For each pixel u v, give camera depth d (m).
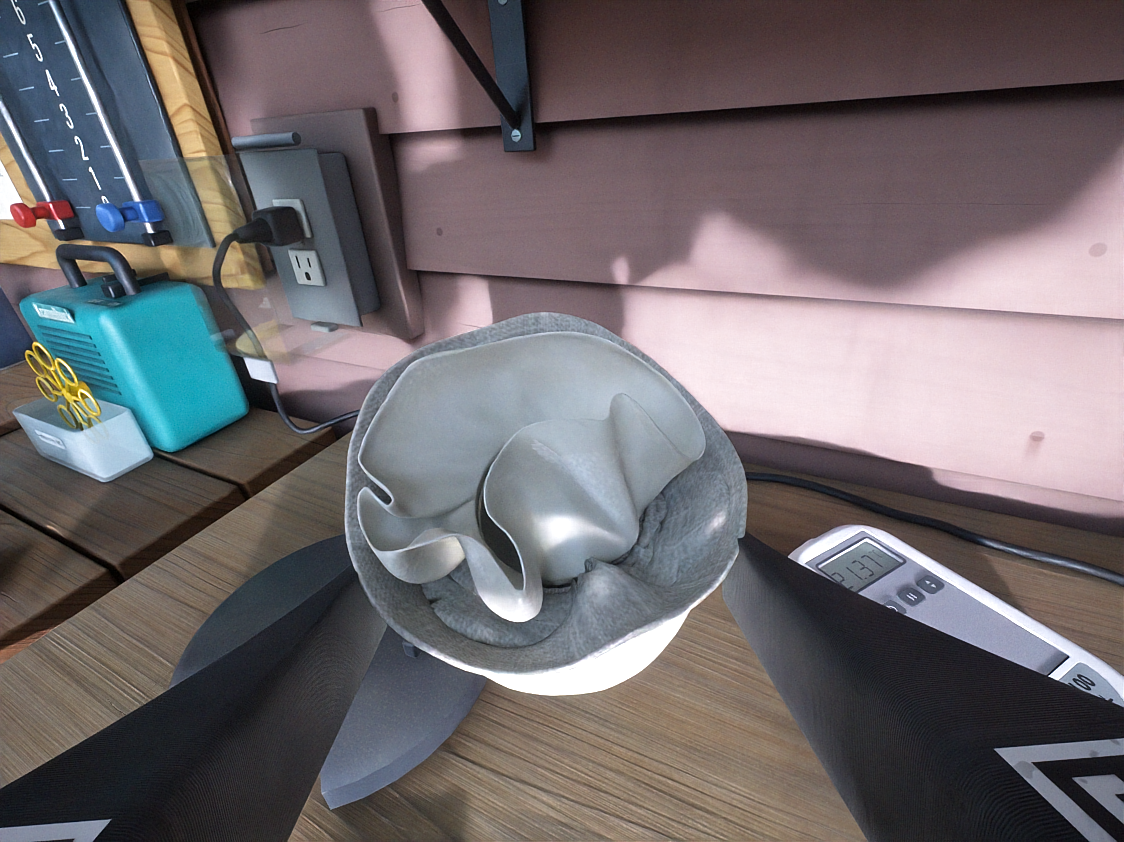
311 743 0.094
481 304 0.463
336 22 0.401
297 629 0.098
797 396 0.368
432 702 0.229
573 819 0.208
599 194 0.369
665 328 0.395
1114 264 0.263
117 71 0.458
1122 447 0.297
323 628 0.103
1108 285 0.267
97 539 0.443
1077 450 0.307
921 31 0.256
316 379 0.625
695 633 0.275
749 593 0.118
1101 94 0.246
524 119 0.354
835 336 0.345
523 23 0.327
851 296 0.320
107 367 0.508
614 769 0.222
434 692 0.232
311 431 0.492
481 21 0.351
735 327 0.371
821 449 0.387
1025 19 0.239
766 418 0.383
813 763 0.218
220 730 0.073
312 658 0.097
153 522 0.456
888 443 0.352
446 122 0.388
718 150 0.326
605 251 0.381
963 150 0.275
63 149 0.550
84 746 0.071
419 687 0.234
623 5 0.310
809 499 0.355
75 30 0.458
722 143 0.324
